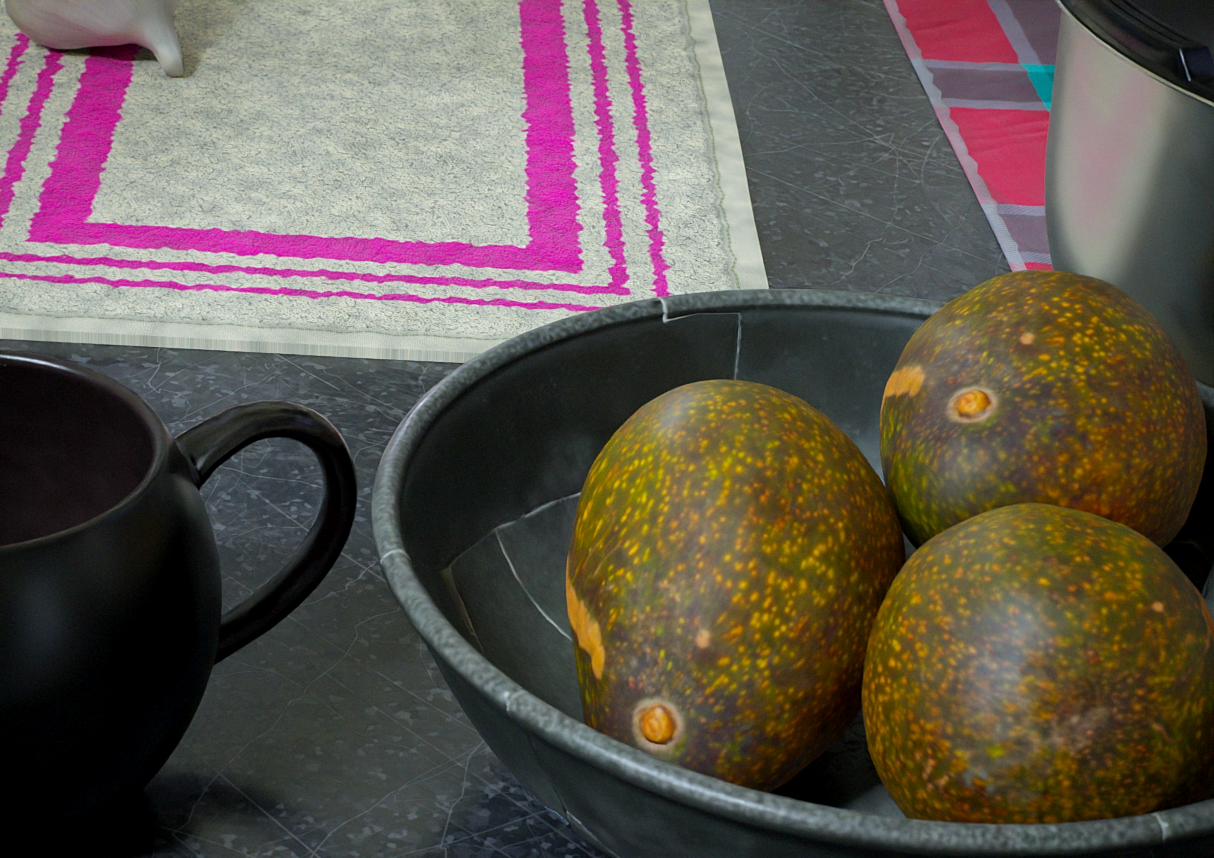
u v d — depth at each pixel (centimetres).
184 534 55.0
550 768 51.6
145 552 53.7
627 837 51.6
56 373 58.4
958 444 56.5
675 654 54.2
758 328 66.5
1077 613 50.6
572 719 50.1
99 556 52.8
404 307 79.3
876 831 48.1
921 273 85.0
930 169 92.3
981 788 50.8
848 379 66.9
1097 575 51.0
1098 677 50.4
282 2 100.1
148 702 54.2
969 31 104.0
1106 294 59.8
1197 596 53.1
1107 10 64.1
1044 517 52.5
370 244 82.8
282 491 70.3
